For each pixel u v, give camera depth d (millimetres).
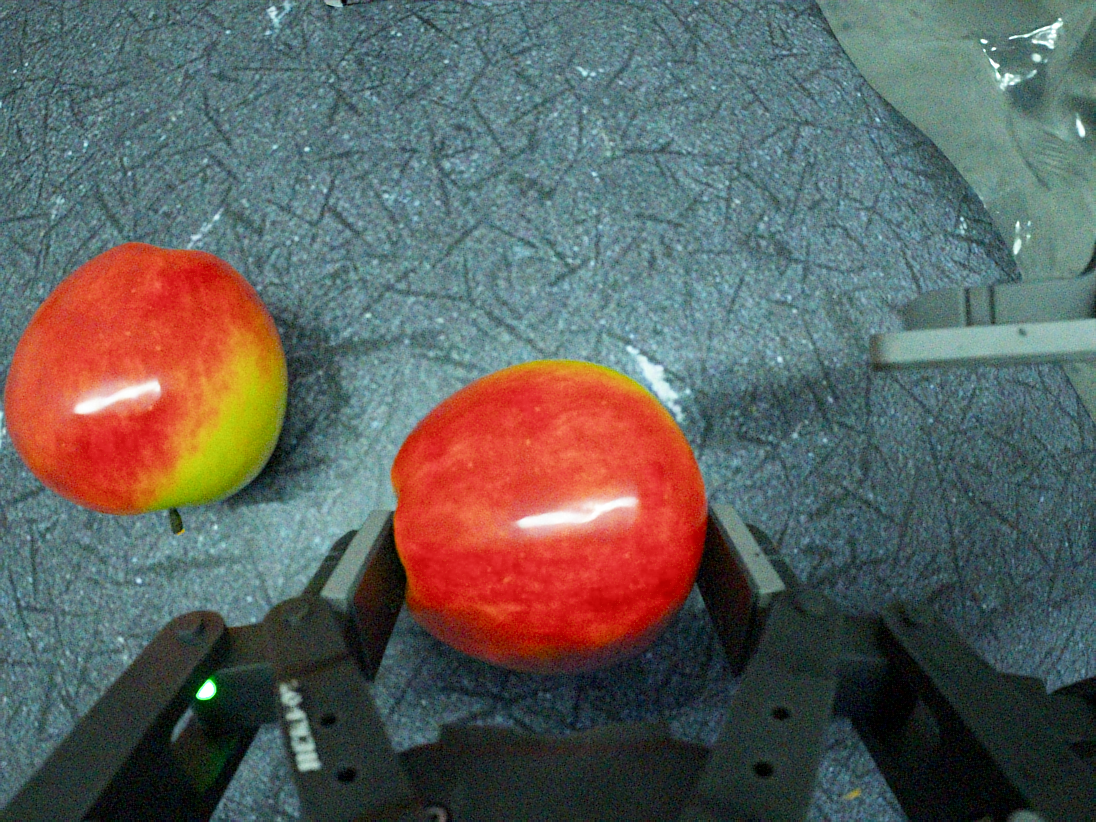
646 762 58
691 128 198
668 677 166
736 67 205
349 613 92
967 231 203
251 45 191
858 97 209
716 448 178
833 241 195
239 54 190
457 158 188
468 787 55
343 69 191
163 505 113
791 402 183
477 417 109
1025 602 179
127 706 60
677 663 167
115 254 108
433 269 180
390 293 178
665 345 182
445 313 178
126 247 111
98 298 99
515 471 100
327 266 178
